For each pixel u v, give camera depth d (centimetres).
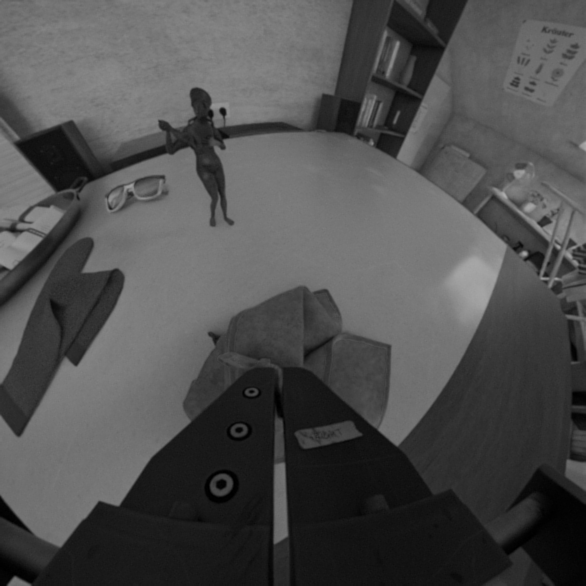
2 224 13.3
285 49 52.8
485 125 107.8
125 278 17.4
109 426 9.8
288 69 61.7
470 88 85.5
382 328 17.1
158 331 14.9
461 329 17.7
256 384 7.3
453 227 30.6
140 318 15.3
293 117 87.5
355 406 12.0
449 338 16.9
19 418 7.6
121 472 8.2
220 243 21.1
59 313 13.5
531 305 21.7
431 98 101.6
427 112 114.6
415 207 31.8
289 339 12.3
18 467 5.9
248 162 34.7
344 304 18.2
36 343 11.2
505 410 12.3
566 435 10.0
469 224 33.4
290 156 38.2
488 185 135.4
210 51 43.6
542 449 9.5
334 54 60.6
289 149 41.3
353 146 51.0
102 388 11.2
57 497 5.9
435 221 30.3
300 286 14.5
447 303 19.6
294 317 12.9
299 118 89.5
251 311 13.9
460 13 36.7
